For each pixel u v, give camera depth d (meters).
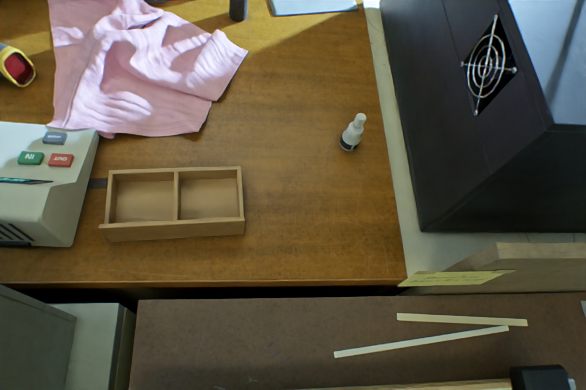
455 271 0.488
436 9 0.578
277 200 0.596
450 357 0.535
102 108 0.611
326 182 0.620
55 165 0.528
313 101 0.681
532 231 0.638
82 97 0.598
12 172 0.518
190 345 0.498
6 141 0.543
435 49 0.580
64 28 0.673
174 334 0.501
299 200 0.601
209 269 0.540
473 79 0.477
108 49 0.614
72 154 0.537
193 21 0.721
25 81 0.617
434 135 0.579
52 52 0.652
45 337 0.410
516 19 0.412
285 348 0.512
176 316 0.510
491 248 0.420
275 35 0.733
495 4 0.444
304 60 0.717
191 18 0.723
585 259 0.424
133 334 0.583
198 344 0.500
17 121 0.592
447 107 0.544
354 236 0.589
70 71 0.634
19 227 0.453
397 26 0.722
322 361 0.511
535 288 0.567
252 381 0.491
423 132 0.614
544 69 0.386
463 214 0.556
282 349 0.511
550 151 0.403
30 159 0.524
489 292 0.579
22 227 0.453
